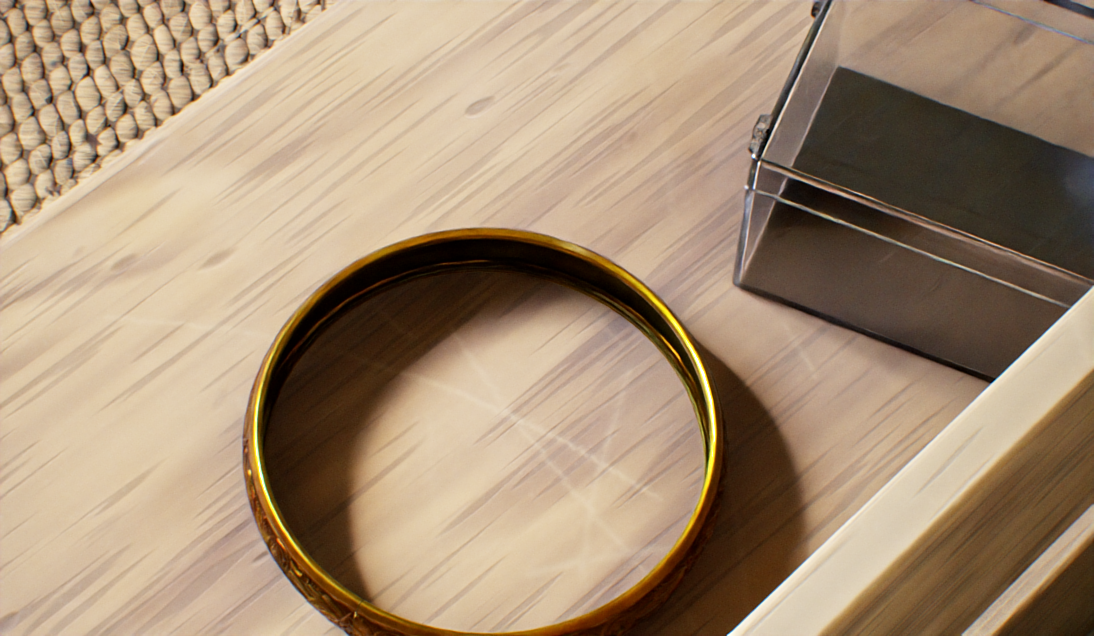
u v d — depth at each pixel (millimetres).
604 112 491
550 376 467
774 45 499
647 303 469
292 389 464
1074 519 365
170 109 1440
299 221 478
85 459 457
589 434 463
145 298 470
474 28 497
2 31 1457
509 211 481
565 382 467
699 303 475
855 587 306
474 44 496
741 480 460
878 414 467
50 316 468
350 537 452
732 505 458
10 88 1441
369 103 489
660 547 454
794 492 460
